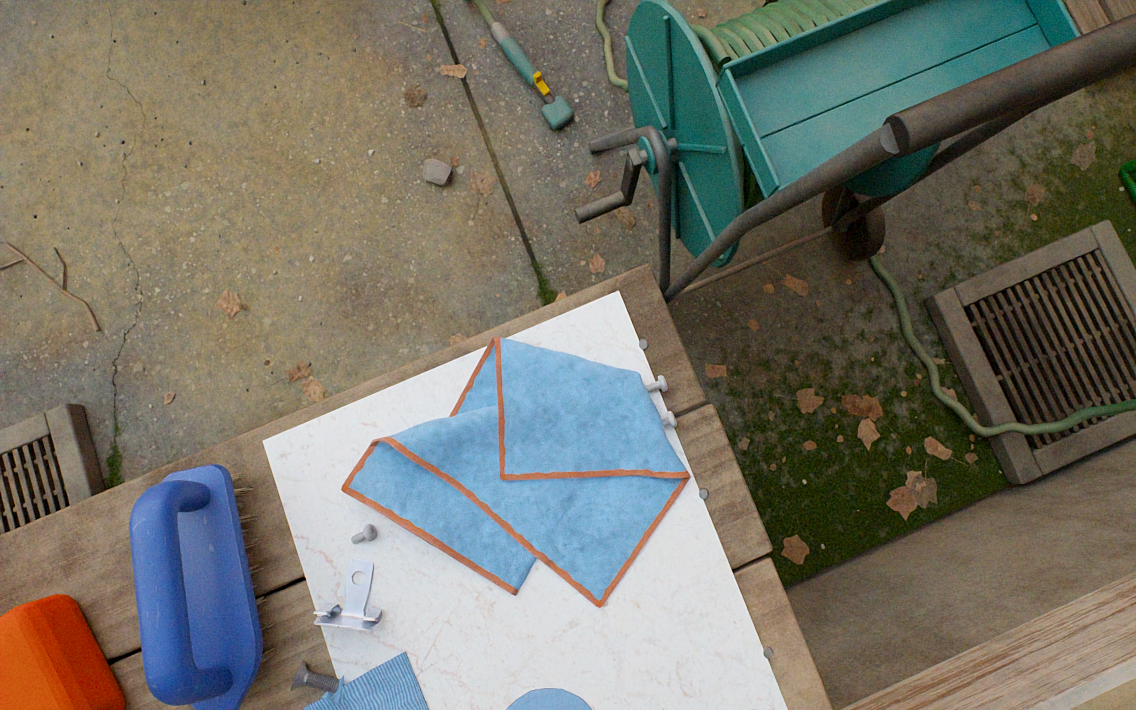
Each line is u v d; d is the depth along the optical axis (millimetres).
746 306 1313
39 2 1412
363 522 435
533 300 1316
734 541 434
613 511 434
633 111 1083
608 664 422
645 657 423
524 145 1363
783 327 1307
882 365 1296
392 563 431
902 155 409
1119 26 406
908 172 910
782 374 1294
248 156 1361
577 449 434
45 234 1339
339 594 429
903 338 1303
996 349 1254
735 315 1311
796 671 422
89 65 1391
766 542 434
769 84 664
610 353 451
